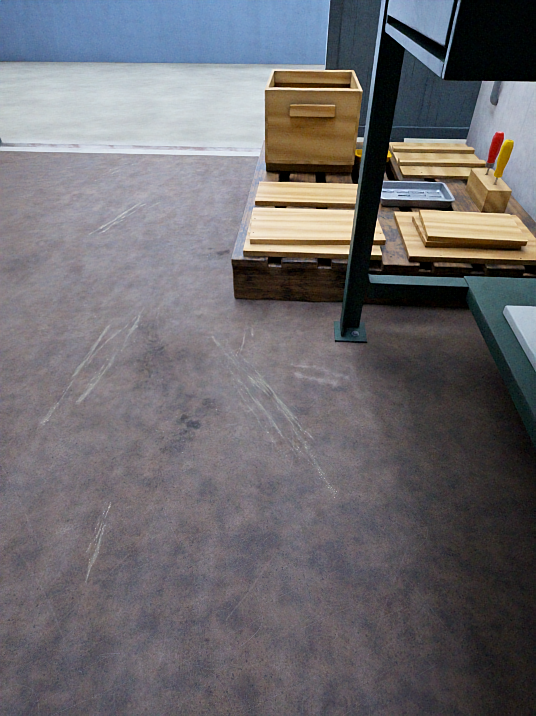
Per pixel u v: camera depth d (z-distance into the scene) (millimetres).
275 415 935
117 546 723
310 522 754
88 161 2171
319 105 1481
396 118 2162
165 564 701
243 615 645
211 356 1077
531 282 1020
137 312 1216
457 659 604
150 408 950
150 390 990
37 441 884
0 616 645
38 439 887
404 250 1208
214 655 608
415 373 1031
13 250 1484
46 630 631
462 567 697
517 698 572
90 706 566
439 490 800
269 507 775
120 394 981
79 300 1260
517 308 907
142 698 572
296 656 607
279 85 1805
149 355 1080
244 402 963
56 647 615
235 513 766
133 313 1212
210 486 806
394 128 2172
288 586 676
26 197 1829
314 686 582
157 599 662
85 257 1448
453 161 1682
